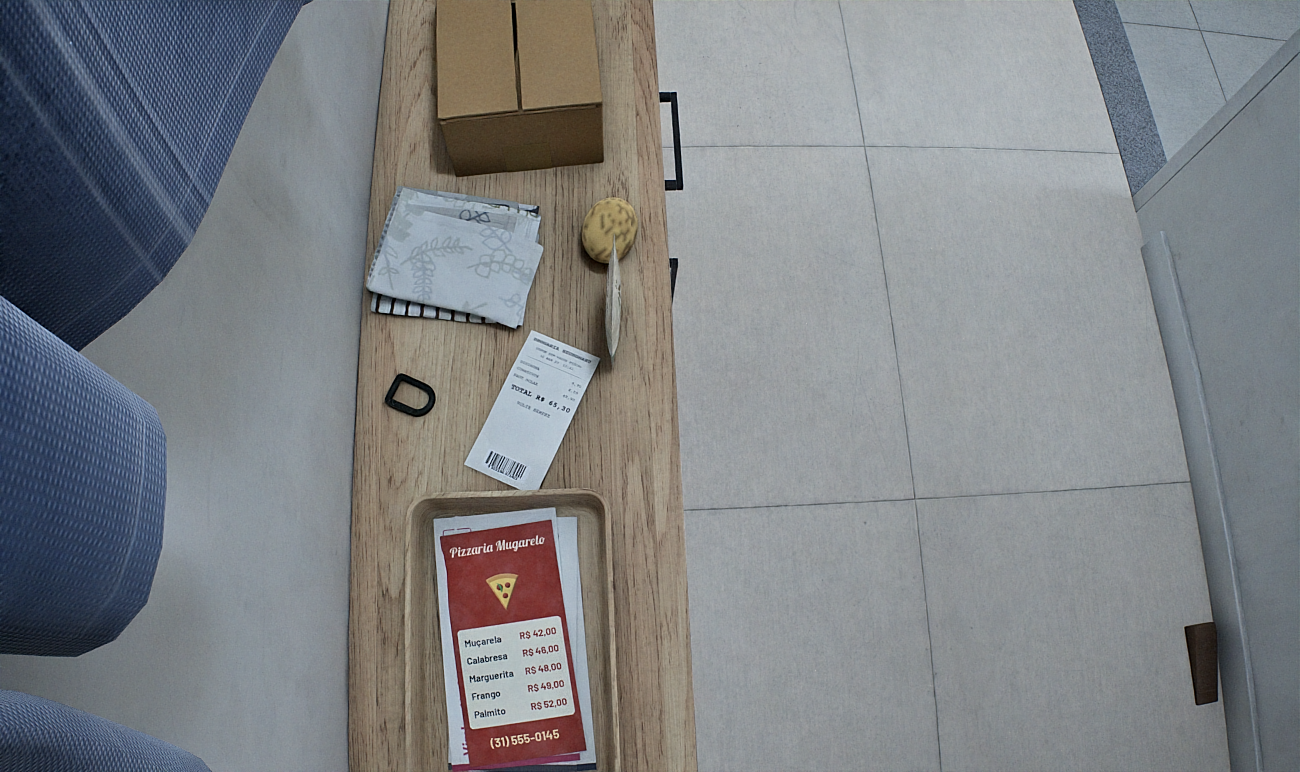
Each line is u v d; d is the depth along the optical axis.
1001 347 1.390
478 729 0.764
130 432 0.287
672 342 0.884
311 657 0.692
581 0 0.873
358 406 0.855
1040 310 1.411
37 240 0.271
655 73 0.977
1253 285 1.173
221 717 0.514
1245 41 1.613
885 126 1.504
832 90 1.522
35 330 0.237
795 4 1.578
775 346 1.378
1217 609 1.256
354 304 0.867
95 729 0.258
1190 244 1.321
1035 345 1.393
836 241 1.435
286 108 0.668
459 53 0.850
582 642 0.792
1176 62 1.583
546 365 0.870
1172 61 1.583
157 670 0.440
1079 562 1.292
